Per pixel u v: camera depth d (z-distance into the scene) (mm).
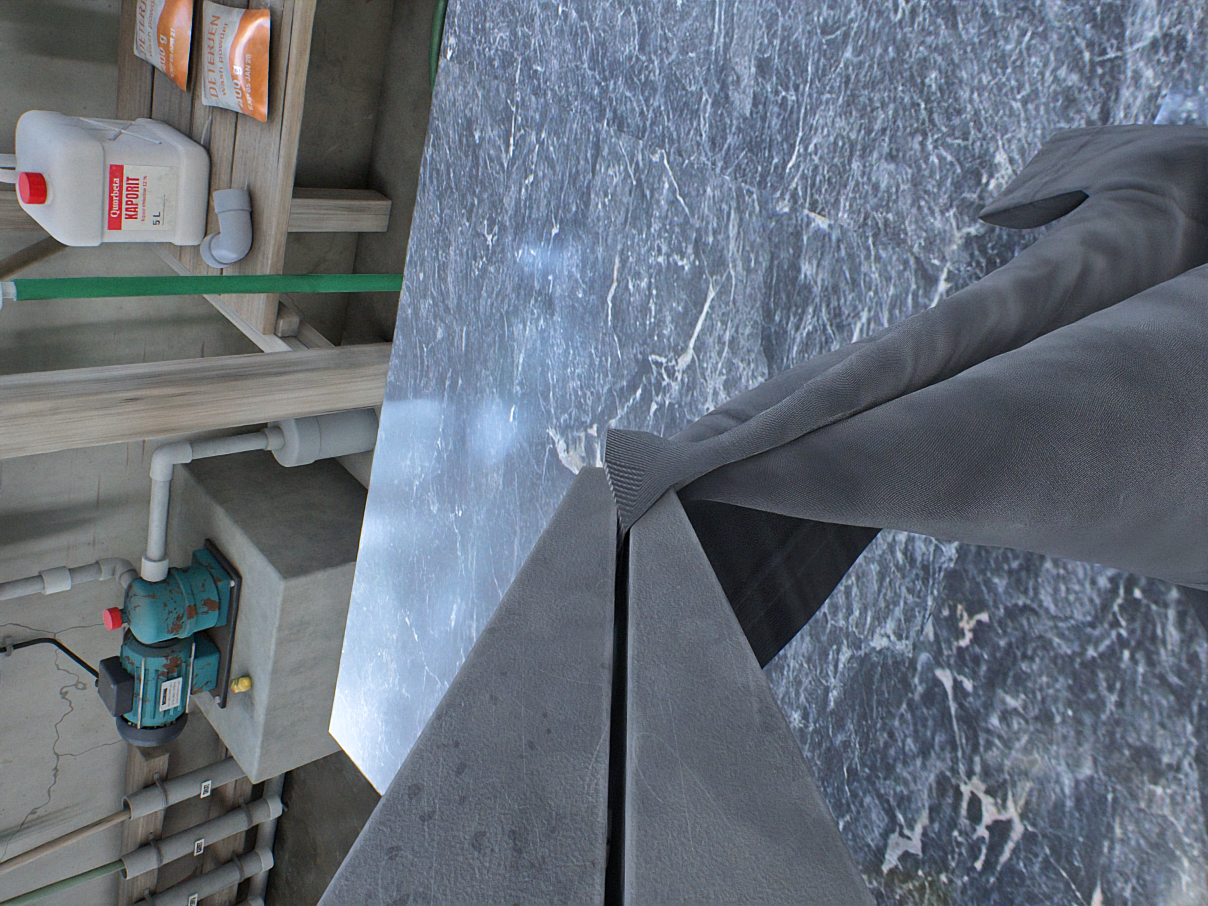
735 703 110
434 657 701
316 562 2026
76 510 2146
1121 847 388
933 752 439
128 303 2004
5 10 1633
